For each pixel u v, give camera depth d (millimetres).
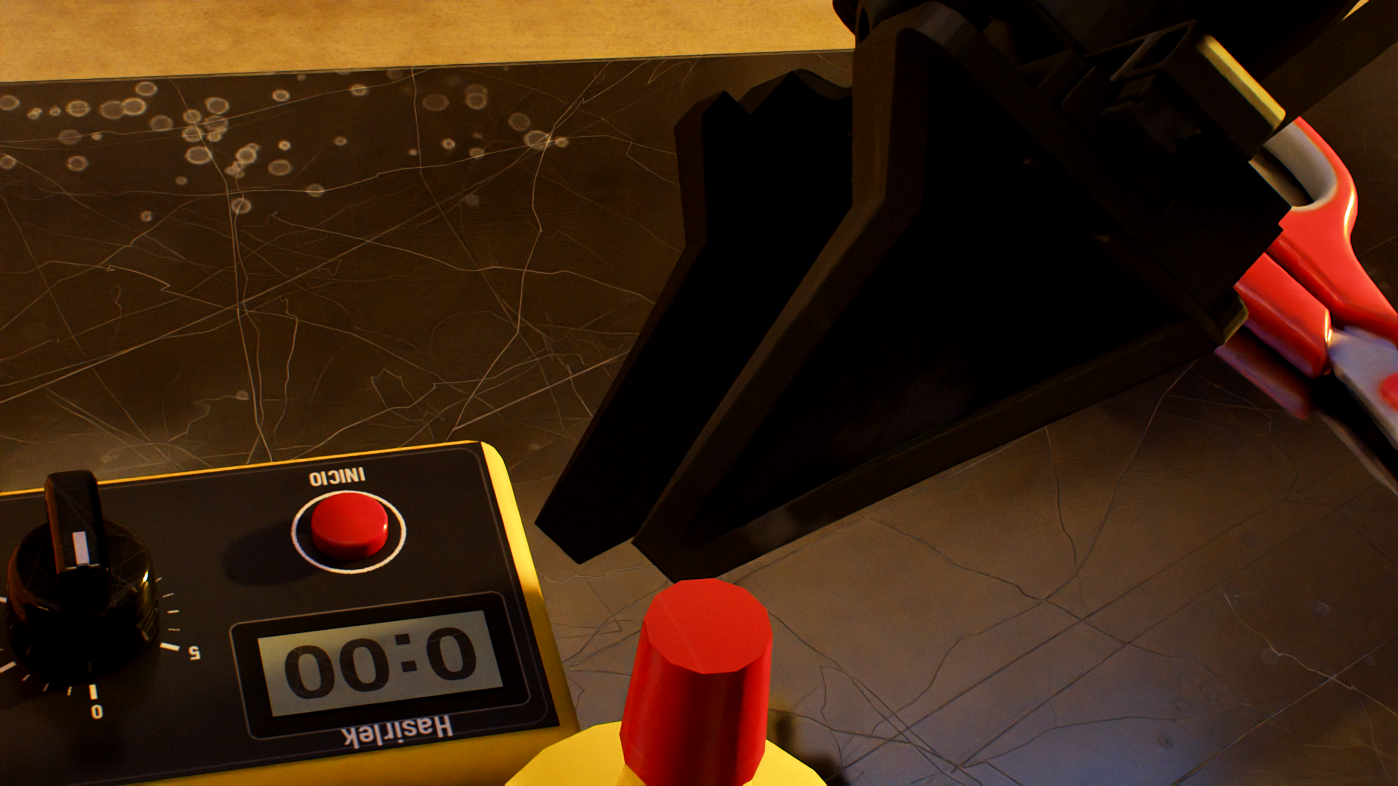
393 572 555
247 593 548
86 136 671
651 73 704
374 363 628
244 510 563
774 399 425
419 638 544
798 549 601
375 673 537
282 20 2128
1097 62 439
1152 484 623
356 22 2133
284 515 563
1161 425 635
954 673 582
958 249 431
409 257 652
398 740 527
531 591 556
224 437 609
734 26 2167
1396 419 631
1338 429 639
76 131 672
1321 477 628
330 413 617
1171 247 409
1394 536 618
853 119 430
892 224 417
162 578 549
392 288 645
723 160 521
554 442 616
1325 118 714
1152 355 419
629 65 705
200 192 661
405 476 572
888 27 420
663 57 709
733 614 317
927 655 584
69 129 672
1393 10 484
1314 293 658
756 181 523
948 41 402
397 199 665
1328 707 584
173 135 674
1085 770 567
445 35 2131
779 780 351
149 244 648
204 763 520
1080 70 406
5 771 515
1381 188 697
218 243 650
